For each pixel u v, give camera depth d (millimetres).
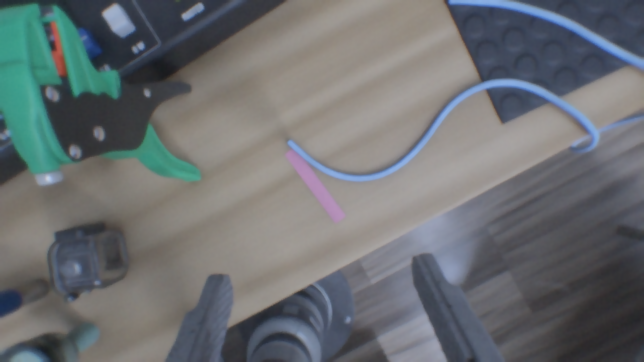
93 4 260
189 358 135
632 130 1150
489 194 1173
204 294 169
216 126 310
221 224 313
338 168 308
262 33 306
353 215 309
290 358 759
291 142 303
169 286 317
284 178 310
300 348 822
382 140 306
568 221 1167
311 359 837
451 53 301
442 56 302
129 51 260
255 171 311
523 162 303
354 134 307
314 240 311
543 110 301
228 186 312
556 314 1179
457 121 303
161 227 315
